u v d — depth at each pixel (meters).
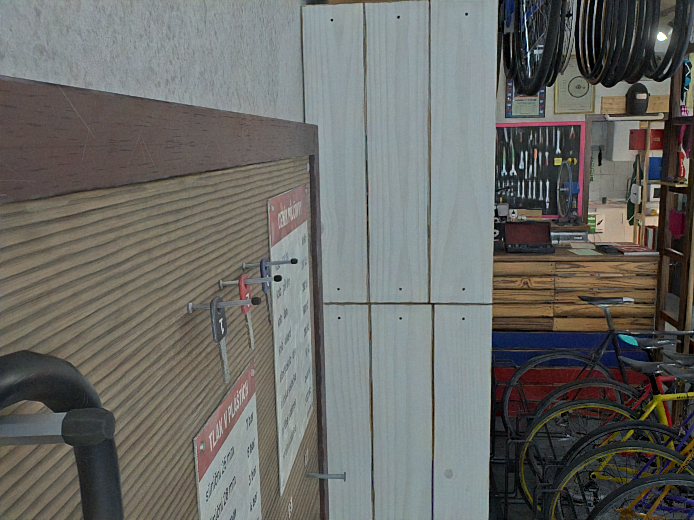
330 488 1.061
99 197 0.280
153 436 0.338
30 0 0.269
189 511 0.392
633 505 2.606
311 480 0.872
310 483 0.863
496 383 3.629
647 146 7.647
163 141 0.332
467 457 1.027
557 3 1.608
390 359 1.012
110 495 0.219
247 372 0.522
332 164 0.967
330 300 1.005
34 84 0.218
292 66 0.872
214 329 0.381
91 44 0.321
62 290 0.250
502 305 4.187
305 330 0.810
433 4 0.912
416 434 1.029
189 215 0.394
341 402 1.033
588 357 3.560
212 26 0.518
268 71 0.723
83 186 0.250
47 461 0.239
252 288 0.551
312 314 0.887
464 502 1.041
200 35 0.488
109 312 0.289
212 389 0.438
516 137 7.453
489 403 1.008
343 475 0.825
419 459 1.036
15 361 0.169
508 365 4.249
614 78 3.619
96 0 0.326
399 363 1.011
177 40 0.440
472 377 1.003
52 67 0.286
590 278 4.098
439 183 0.956
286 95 0.828
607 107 7.275
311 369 0.858
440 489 1.042
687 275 3.731
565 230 7.122
